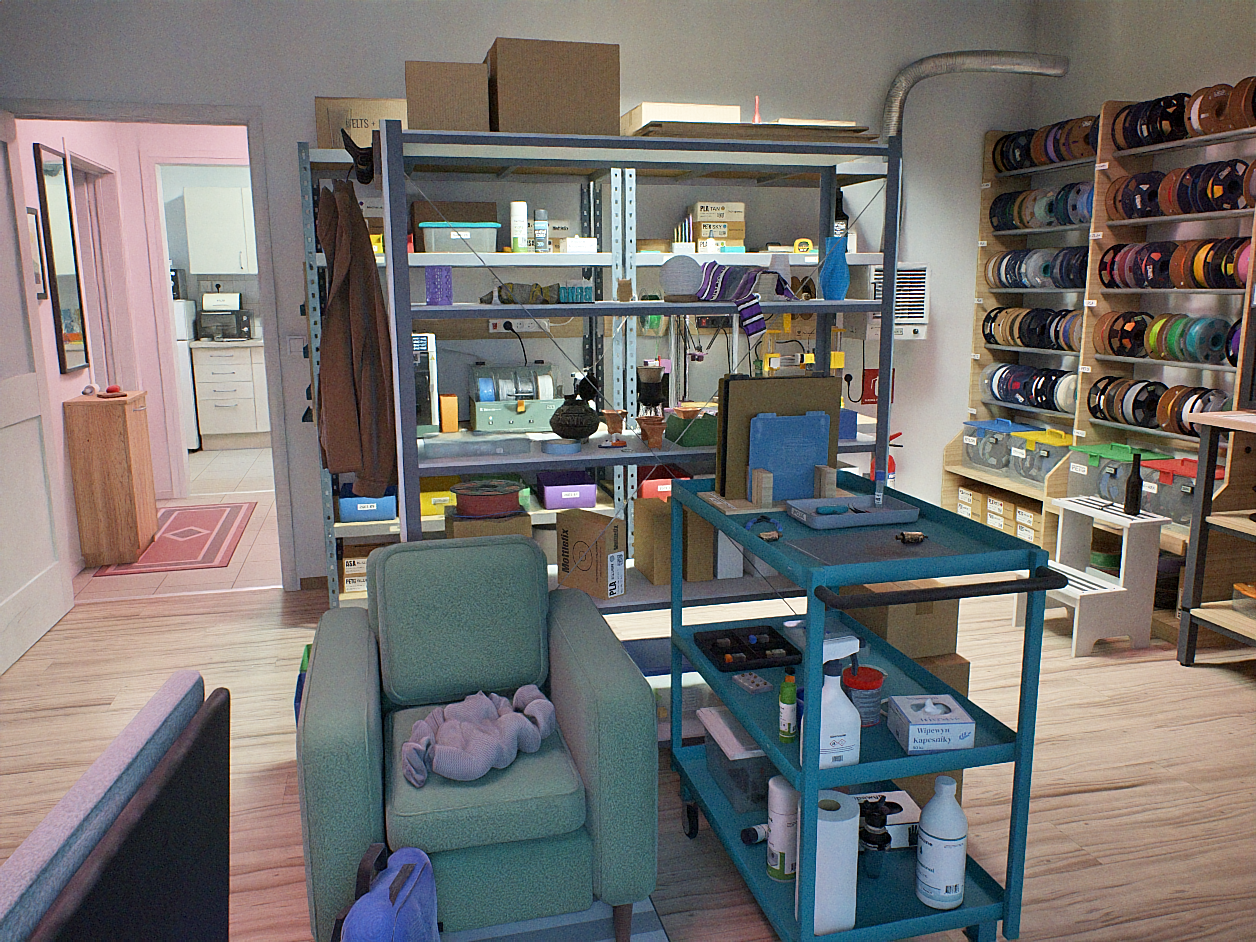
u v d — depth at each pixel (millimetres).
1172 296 4024
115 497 4718
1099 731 2934
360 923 1481
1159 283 3944
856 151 2480
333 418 2400
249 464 7461
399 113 3633
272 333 4127
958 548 1794
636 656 2791
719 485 2233
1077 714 3050
